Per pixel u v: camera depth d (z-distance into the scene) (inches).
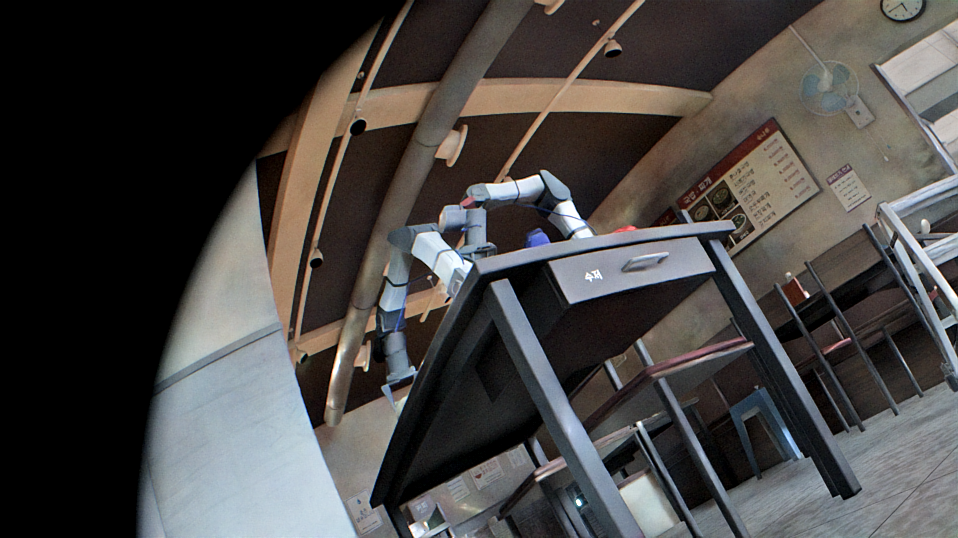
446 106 76.79
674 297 50.07
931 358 137.60
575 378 68.90
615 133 141.26
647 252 43.67
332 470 183.00
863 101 127.42
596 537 189.47
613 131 139.57
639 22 95.09
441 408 45.00
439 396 43.94
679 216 56.87
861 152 135.21
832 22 117.85
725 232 51.84
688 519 73.84
